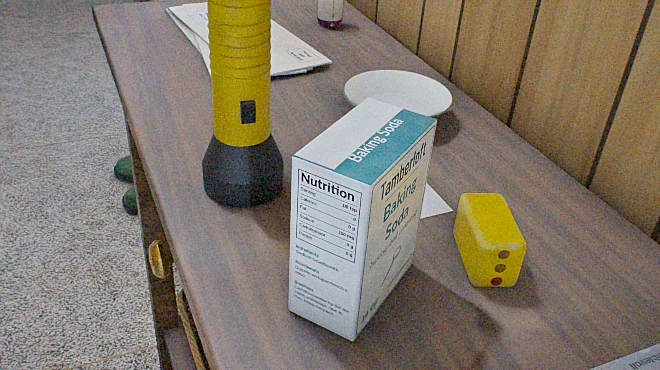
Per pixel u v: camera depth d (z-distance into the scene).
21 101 2.181
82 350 1.313
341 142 0.355
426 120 0.383
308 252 0.371
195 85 0.667
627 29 0.493
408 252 0.430
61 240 1.595
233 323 0.396
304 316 0.401
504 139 0.609
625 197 0.525
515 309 0.420
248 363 0.371
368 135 0.363
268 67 0.457
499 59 0.643
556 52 0.568
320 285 0.379
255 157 0.481
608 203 0.543
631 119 0.505
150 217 0.997
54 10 2.914
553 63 0.574
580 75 0.546
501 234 0.421
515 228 0.428
